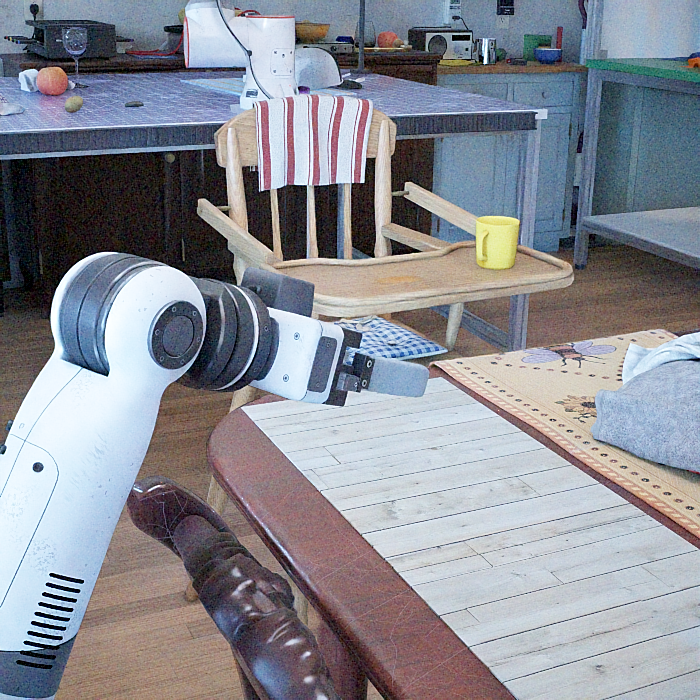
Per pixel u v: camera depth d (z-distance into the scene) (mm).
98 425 546
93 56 3689
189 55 2496
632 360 1149
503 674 703
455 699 680
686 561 843
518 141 4663
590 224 4573
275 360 636
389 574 823
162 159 3889
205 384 611
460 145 4551
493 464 1007
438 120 2682
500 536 878
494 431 1080
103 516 557
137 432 560
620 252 5003
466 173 4604
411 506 925
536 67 4557
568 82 4668
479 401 1160
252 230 4114
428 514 912
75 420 546
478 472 991
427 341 1874
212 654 2005
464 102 2944
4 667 530
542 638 742
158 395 566
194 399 3203
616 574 823
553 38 4996
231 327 601
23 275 4241
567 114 4716
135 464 568
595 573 825
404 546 860
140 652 2006
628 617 768
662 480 979
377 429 1081
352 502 931
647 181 5003
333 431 1074
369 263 1685
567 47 5041
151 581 2243
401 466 1000
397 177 4300
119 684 1913
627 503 936
